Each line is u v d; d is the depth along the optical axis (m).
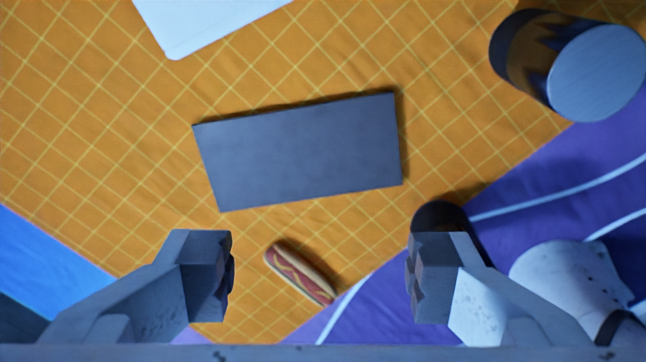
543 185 0.659
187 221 0.680
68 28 0.549
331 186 0.634
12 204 0.663
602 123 0.615
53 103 0.592
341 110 0.582
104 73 0.574
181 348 0.066
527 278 0.695
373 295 0.753
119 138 0.616
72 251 0.704
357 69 0.576
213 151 0.607
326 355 0.065
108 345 0.066
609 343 0.541
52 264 0.715
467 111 0.604
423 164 0.640
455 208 0.632
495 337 0.093
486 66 0.576
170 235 0.107
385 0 0.538
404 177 0.649
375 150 0.609
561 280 0.648
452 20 0.549
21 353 0.064
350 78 0.581
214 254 0.101
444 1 0.539
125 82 0.580
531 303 0.086
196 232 0.109
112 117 0.602
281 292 0.747
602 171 0.649
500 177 0.651
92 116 0.601
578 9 0.545
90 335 0.076
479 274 0.096
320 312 0.770
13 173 0.639
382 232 0.693
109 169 0.638
